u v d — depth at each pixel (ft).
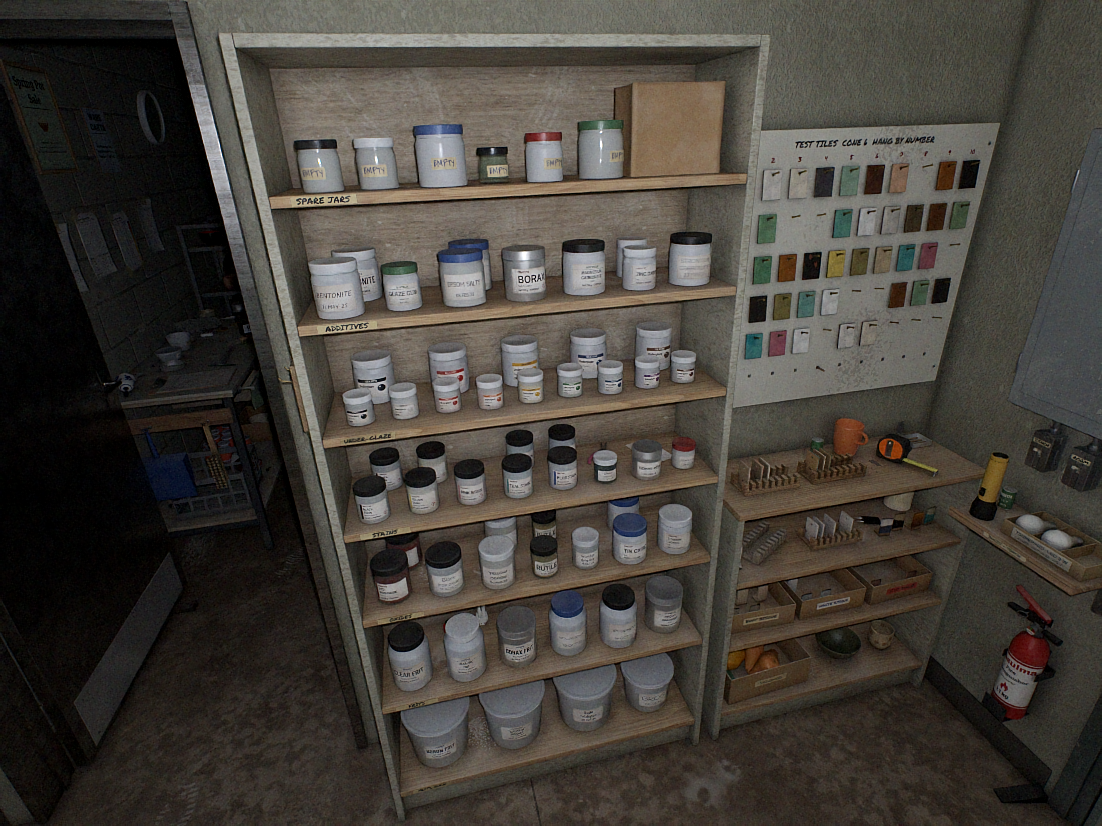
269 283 4.335
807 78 4.657
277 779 6.064
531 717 5.729
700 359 4.931
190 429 11.334
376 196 3.446
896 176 5.031
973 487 5.729
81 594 6.416
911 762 6.007
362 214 4.273
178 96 12.990
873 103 4.864
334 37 3.092
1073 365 4.584
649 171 3.993
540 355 5.034
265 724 6.654
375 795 5.880
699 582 5.537
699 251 4.177
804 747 6.192
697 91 3.872
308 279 4.232
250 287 4.274
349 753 6.299
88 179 8.833
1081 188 4.381
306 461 4.949
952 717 6.452
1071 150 4.728
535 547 4.952
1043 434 5.079
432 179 3.579
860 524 6.218
